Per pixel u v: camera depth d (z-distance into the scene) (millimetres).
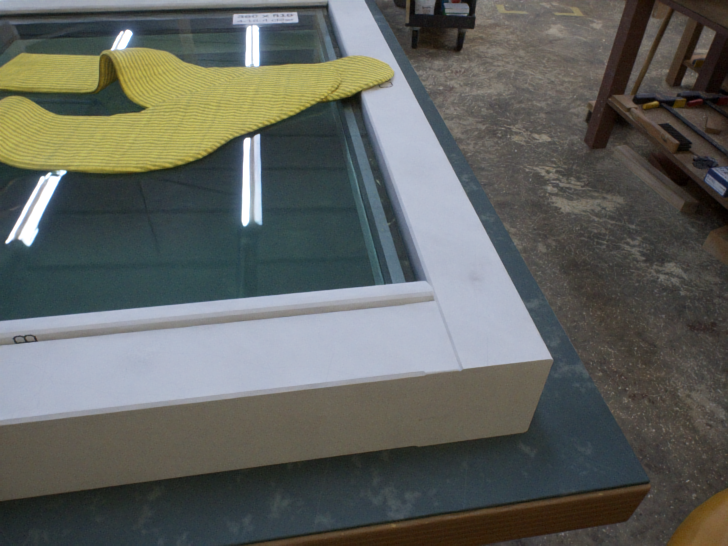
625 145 2195
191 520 237
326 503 244
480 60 2991
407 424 252
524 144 2277
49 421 211
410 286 264
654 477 1172
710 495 1144
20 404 214
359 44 525
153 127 397
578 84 2764
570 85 2753
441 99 2598
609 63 2080
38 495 243
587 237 1806
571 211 1916
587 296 1593
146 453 235
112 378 224
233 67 485
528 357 236
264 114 415
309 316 252
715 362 1414
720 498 736
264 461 253
